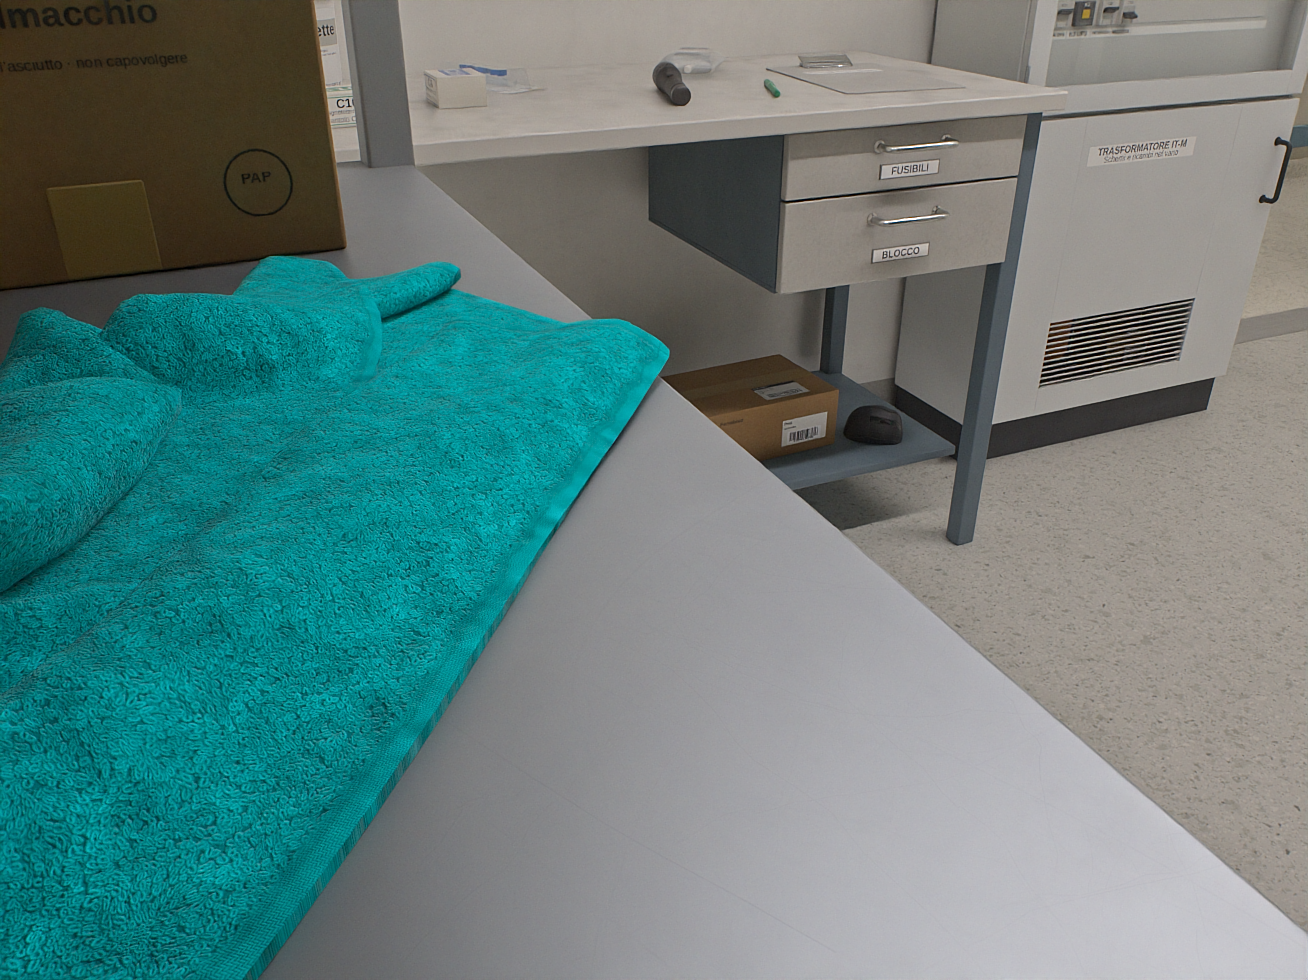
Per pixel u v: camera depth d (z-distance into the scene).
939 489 2.429
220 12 0.536
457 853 0.224
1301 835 1.528
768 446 2.143
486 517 0.329
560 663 0.280
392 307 0.494
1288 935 0.207
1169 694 1.800
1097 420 2.658
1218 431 2.699
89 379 0.347
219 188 0.570
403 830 0.230
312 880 0.213
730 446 0.392
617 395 0.410
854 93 1.763
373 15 0.758
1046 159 2.216
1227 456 2.577
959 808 0.236
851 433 2.230
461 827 0.231
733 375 2.227
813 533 0.338
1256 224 2.555
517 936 0.206
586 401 0.397
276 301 0.465
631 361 0.432
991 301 1.978
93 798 0.220
